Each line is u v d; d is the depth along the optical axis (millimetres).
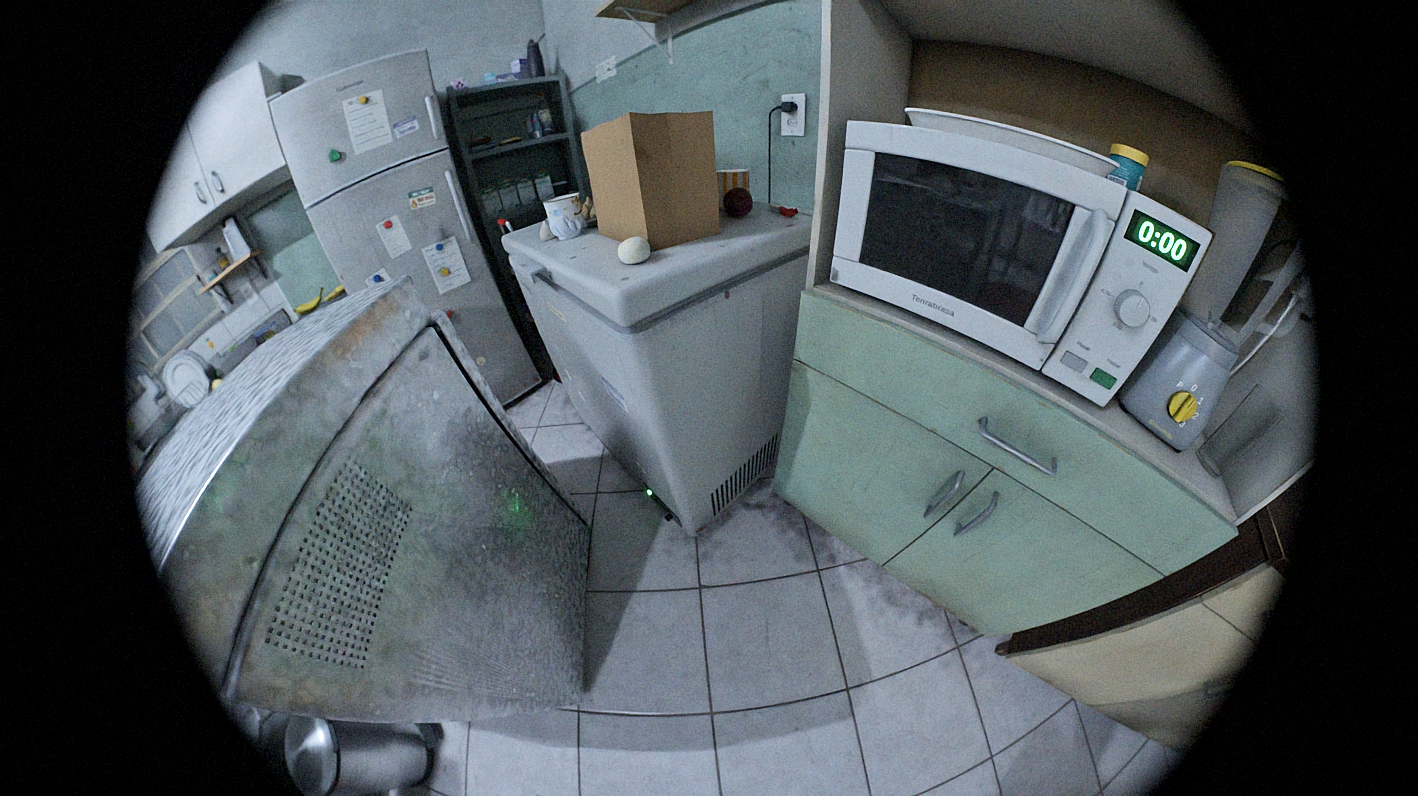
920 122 298
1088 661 278
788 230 559
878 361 470
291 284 714
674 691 623
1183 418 159
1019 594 421
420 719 168
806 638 723
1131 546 217
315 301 785
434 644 256
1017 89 294
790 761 461
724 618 785
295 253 680
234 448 87
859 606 775
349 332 245
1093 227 168
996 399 345
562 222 576
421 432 357
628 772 437
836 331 502
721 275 479
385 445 284
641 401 513
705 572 897
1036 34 177
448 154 761
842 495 721
